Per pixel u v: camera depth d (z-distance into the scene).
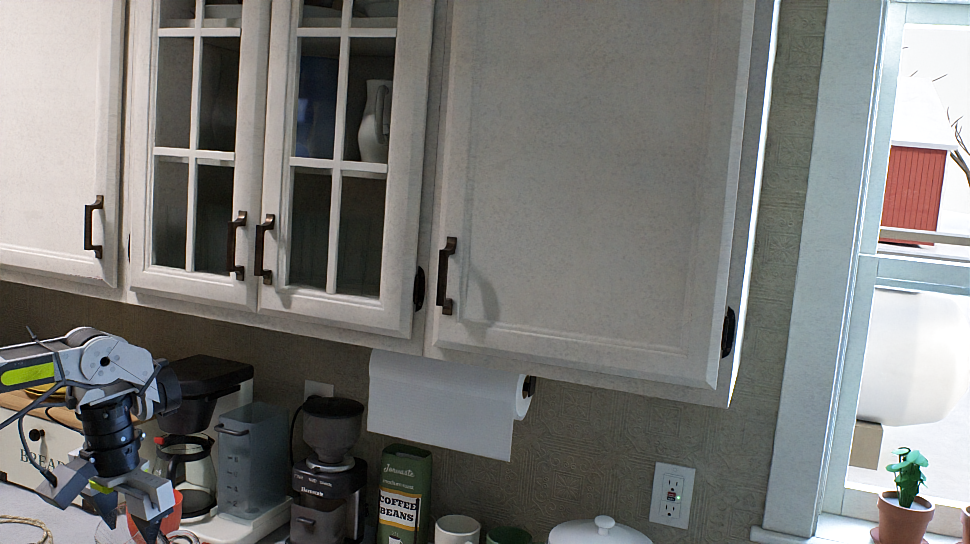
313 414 1.430
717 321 1.010
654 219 1.031
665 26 1.004
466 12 1.094
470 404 1.330
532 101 1.078
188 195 1.307
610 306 1.063
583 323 1.079
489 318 1.130
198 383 1.453
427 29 1.125
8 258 1.480
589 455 1.426
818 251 1.238
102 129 1.361
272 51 1.217
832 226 1.227
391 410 1.388
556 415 1.443
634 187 1.037
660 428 1.373
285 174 1.232
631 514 1.406
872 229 1.353
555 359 1.093
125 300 1.404
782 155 1.261
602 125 1.045
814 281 1.244
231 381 1.527
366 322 1.197
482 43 1.095
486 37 1.094
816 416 1.260
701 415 1.345
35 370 0.835
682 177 1.013
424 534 1.485
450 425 1.347
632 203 1.040
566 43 1.053
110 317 1.830
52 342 0.897
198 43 1.272
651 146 1.024
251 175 1.252
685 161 1.010
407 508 1.459
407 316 1.178
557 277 1.087
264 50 1.229
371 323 1.194
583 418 1.424
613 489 1.415
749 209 1.000
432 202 1.162
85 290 1.439
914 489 1.246
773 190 1.271
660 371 1.039
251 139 1.245
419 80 1.133
